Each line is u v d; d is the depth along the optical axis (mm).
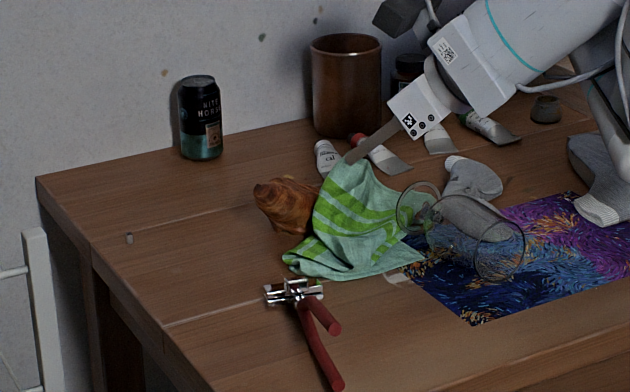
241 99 1734
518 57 1203
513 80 1225
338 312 1260
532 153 1640
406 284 1312
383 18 1232
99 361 1667
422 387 1128
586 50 1231
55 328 1153
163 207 1511
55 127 1611
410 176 1580
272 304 1264
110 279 1380
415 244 1397
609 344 1222
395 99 1265
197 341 1214
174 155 1668
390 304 1273
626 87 1147
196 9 1655
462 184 1505
